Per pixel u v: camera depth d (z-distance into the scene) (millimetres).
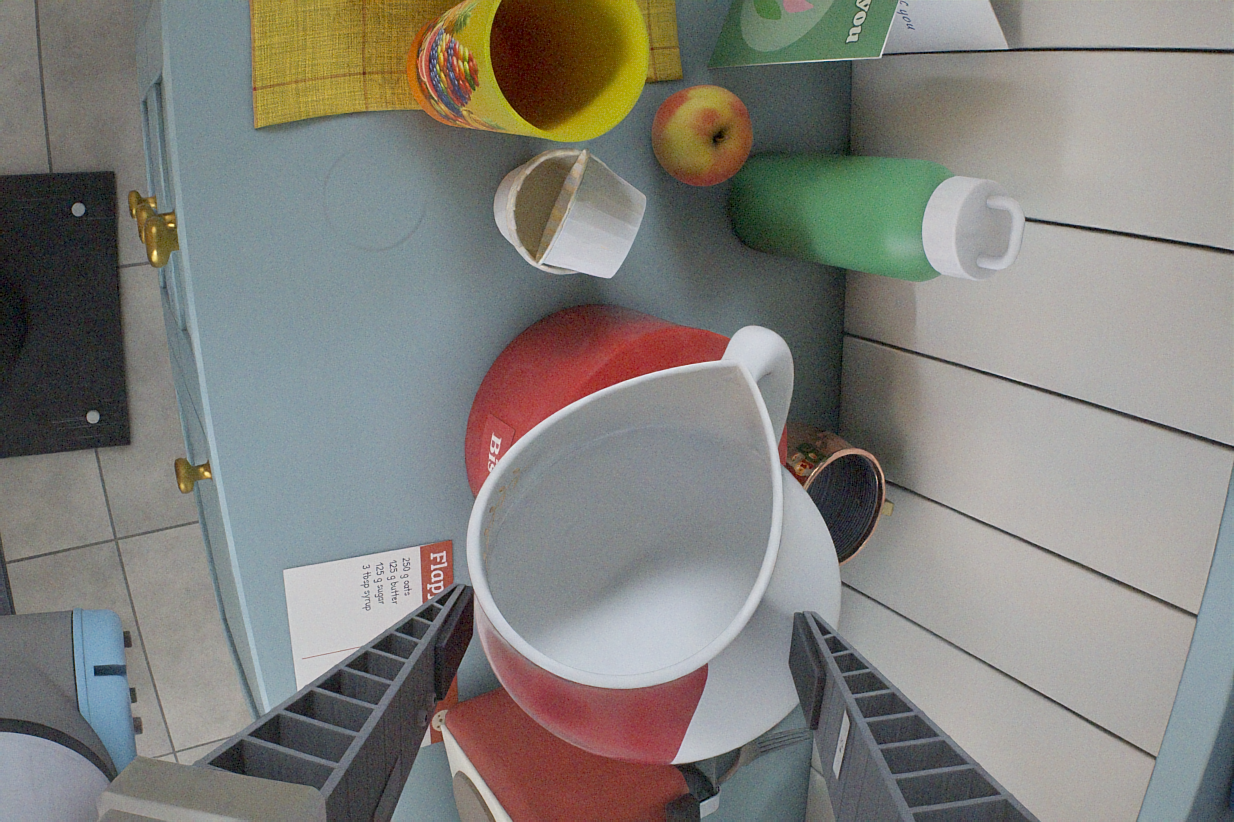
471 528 194
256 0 409
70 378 1144
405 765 154
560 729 202
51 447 1151
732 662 185
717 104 507
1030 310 532
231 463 467
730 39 545
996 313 555
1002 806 122
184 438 1127
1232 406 428
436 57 412
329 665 528
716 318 615
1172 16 411
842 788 151
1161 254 449
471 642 579
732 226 602
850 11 462
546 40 452
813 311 661
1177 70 417
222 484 467
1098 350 496
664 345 478
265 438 474
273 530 489
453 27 393
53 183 1066
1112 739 524
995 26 481
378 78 453
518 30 465
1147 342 467
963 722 637
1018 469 562
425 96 448
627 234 453
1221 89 398
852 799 143
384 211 477
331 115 447
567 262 460
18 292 1077
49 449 1150
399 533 532
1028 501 559
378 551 528
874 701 159
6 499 1141
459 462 541
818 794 809
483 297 521
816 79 606
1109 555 511
